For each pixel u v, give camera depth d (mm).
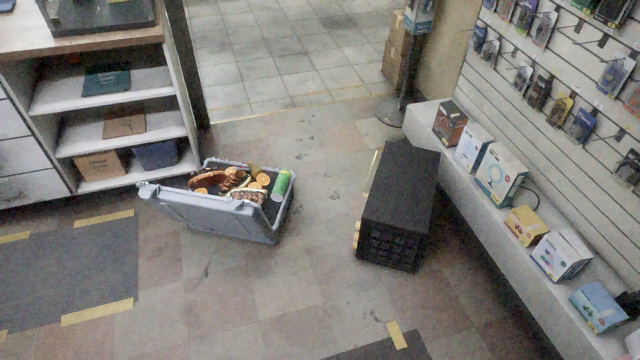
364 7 4034
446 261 1992
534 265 1645
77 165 2071
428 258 2001
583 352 1471
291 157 2486
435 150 2193
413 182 1887
